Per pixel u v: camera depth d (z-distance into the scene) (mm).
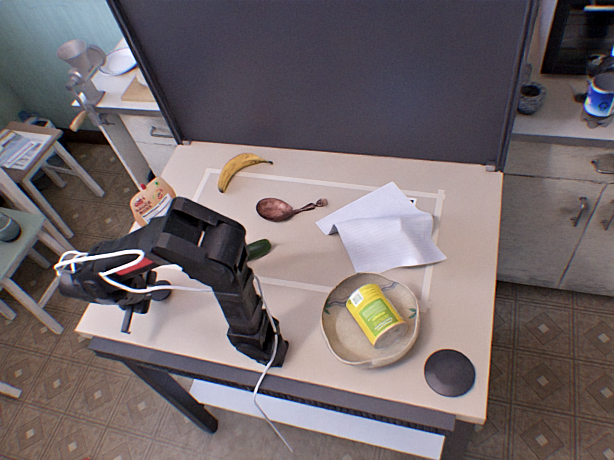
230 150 1389
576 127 1260
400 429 1488
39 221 1958
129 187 2628
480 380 917
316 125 1256
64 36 2264
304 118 1247
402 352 913
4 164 2191
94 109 1657
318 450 1713
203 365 1027
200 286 1139
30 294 2316
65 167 2809
